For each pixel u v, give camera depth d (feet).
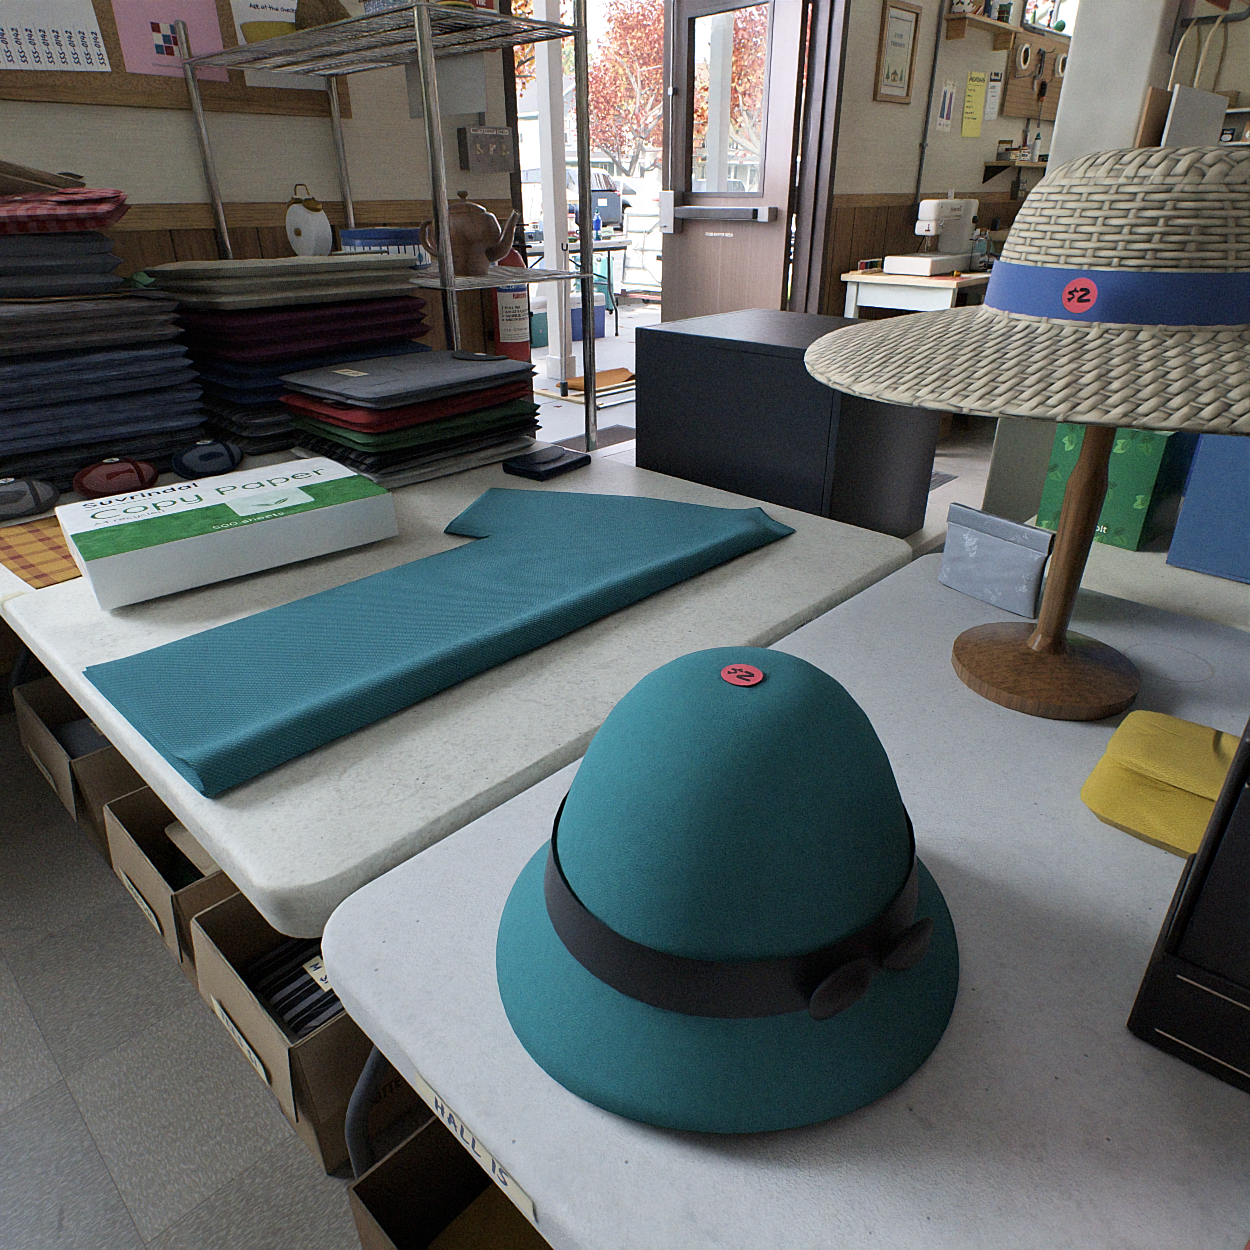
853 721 1.255
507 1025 1.340
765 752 1.160
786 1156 1.156
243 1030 3.495
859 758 1.224
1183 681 2.258
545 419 15.025
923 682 2.261
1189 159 1.569
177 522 2.839
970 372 1.587
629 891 1.185
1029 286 1.729
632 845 1.183
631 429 14.292
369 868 1.672
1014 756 1.965
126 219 6.171
